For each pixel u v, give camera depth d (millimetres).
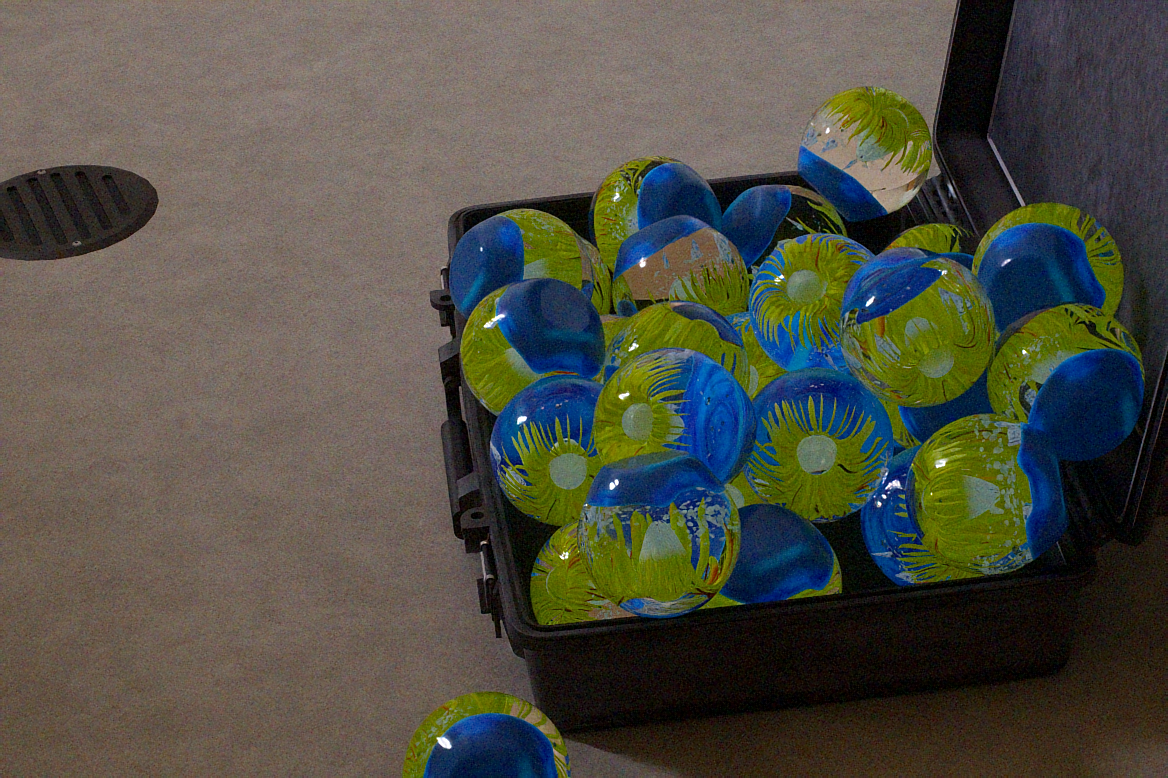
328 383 1953
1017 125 1918
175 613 1739
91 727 1650
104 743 1637
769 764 1586
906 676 1618
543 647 1567
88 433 1918
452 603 1731
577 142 2232
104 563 1789
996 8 1934
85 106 2340
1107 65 1744
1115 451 1647
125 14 2489
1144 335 1662
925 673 1618
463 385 1800
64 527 1825
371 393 1939
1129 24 1707
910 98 2262
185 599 1751
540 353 1711
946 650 1610
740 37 2375
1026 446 1564
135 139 2283
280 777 1602
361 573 1763
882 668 1612
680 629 1569
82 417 1935
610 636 1567
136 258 2118
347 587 1751
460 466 1796
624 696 1603
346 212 2158
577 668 1587
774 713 1624
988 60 1954
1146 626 1670
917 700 1626
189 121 2305
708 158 2197
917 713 1616
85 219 2168
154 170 2236
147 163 2247
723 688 1607
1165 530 1750
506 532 1649
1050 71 1853
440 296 1884
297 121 2293
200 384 1962
